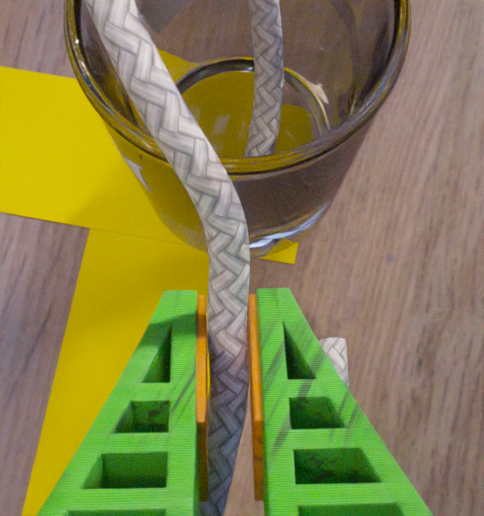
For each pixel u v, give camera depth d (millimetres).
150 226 268
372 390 258
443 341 261
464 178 271
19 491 253
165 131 158
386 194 270
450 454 255
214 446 183
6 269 266
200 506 184
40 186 271
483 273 265
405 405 257
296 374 174
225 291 173
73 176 271
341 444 156
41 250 267
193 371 168
